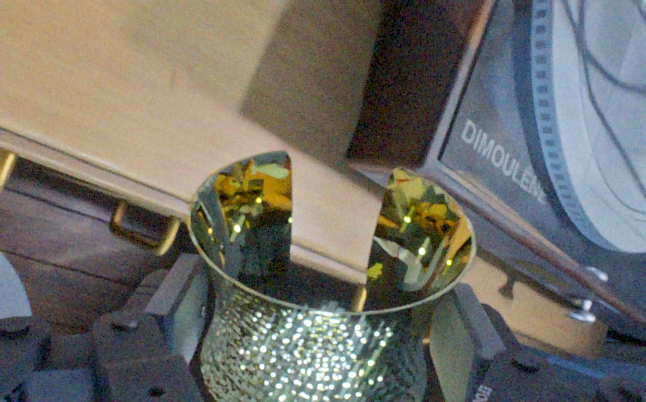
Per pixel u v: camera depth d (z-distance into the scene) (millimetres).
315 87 333
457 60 287
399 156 290
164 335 119
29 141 264
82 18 250
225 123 299
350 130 353
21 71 238
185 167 288
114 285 912
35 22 238
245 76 303
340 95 345
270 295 1106
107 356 101
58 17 244
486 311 146
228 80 297
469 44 289
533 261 385
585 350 588
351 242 366
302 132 331
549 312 533
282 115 321
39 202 829
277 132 320
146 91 271
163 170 281
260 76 309
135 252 927
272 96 315
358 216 367
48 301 853
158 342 107
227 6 292
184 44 280
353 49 347
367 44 353
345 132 351
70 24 247
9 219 807
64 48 247
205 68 288
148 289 138
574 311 450
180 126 284
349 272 400
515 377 108
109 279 910
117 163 267
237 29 297
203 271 149
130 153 270
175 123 282
